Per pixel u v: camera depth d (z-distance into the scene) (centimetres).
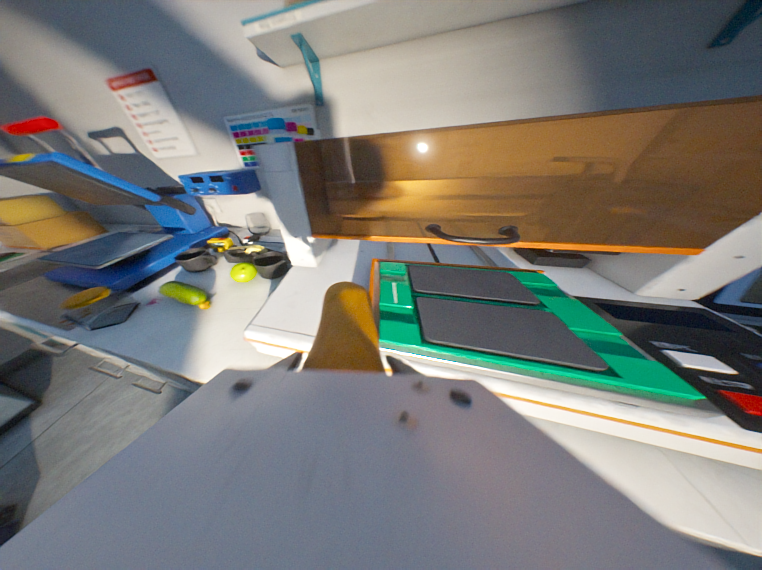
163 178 80.8
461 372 19.2
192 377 28.3
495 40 37.1
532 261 34.4
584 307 21.7
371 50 41.9
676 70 34.5
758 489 16.2
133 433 68.3
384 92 45.9
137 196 51.1
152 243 55.4
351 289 17.8
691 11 30.6
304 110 51.9
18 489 58.0
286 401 6.0
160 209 68.5
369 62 43.2
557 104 40.6
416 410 5.7
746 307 28.2
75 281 49.1
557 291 24.8
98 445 66.0
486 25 36.2
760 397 15.6
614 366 16.1
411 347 19.4
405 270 30.8
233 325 36.4
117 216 107.6
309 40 36.8
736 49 31.8
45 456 64.4
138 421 71.4
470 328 20.0
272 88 50.8
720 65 33.1
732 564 40.8
